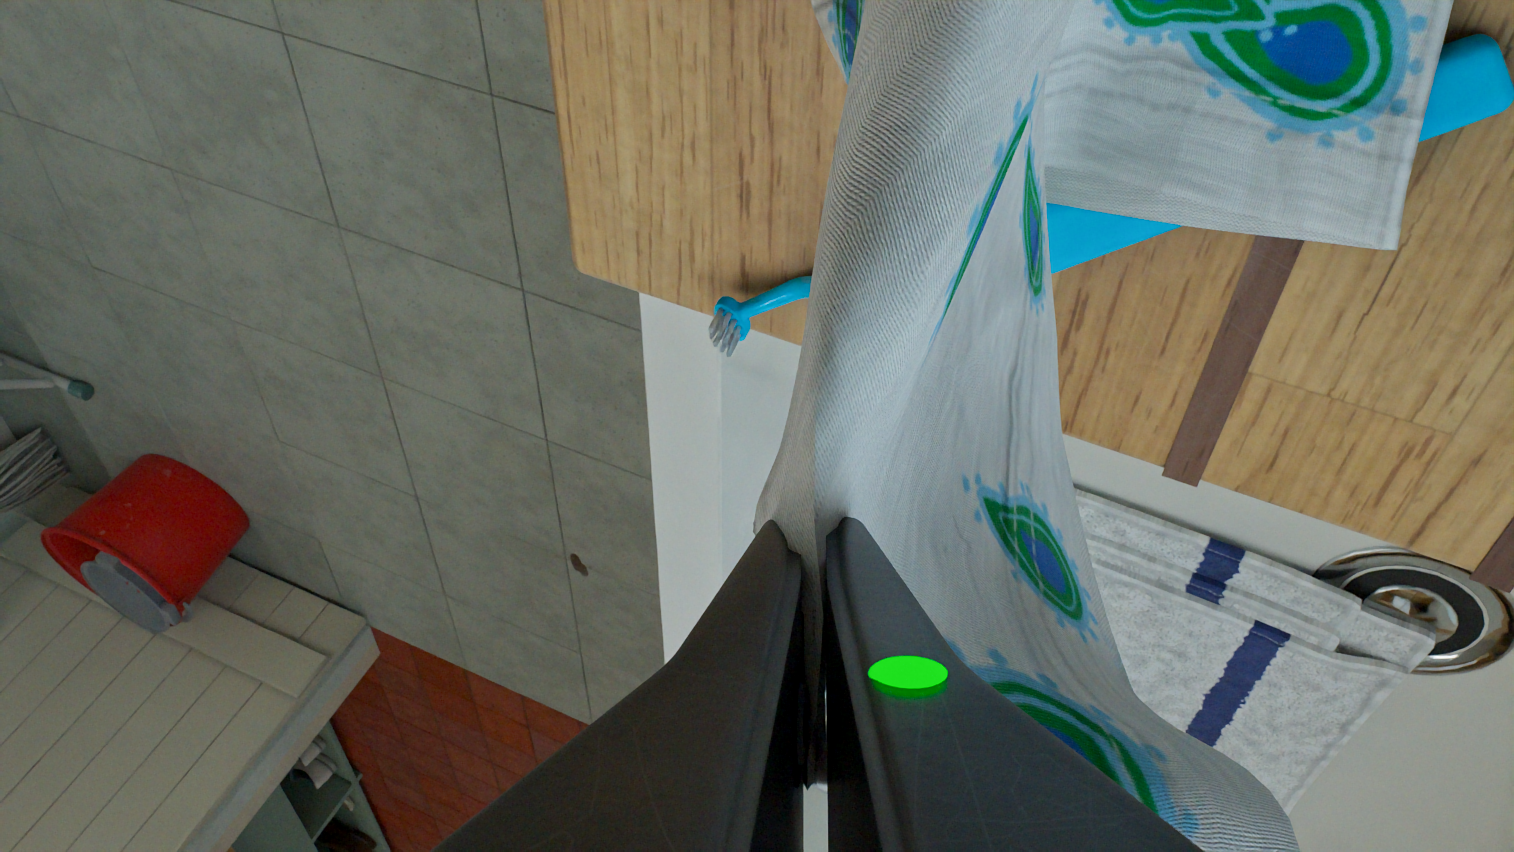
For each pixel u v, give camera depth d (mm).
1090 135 228
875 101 101
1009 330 167
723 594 84
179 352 2471
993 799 58
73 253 2386
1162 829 56
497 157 1684
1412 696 645
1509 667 603
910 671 71
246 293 2207
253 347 2327
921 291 98
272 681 2811
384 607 2881
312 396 2355
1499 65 193
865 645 76
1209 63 212
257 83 1800
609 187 304
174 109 1931
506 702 2946
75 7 1867
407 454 2346
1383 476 261
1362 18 197
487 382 2063
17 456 3022
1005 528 148
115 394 2737
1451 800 686
